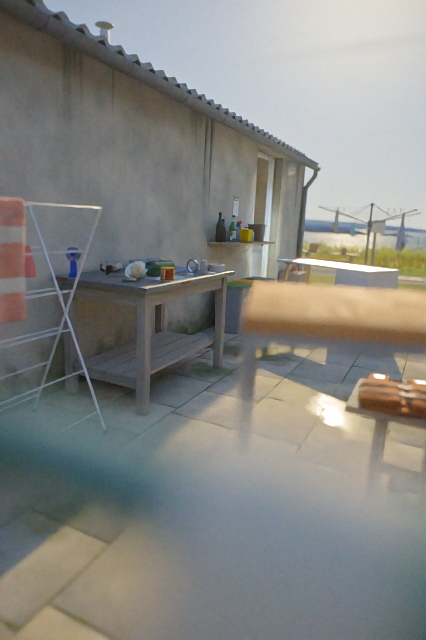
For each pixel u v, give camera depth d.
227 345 4.256
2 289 1.731
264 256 6.683
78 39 2.403
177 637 0.131
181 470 0.156
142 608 1.349
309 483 0.131
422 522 0.119
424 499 0.126
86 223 2.990
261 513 0.127
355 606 0.113
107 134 3.054
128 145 3.269
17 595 1.374
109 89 3.011
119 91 3.103
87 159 2.917
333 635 0.114
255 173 5.509
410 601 0.110
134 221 3.457
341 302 1.027
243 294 4.610
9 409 0.197
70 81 2.701
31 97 2.470
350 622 0.113
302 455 0.141
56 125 2.652
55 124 2.644
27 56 2.412
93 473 0.164
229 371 3.521
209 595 0.126
